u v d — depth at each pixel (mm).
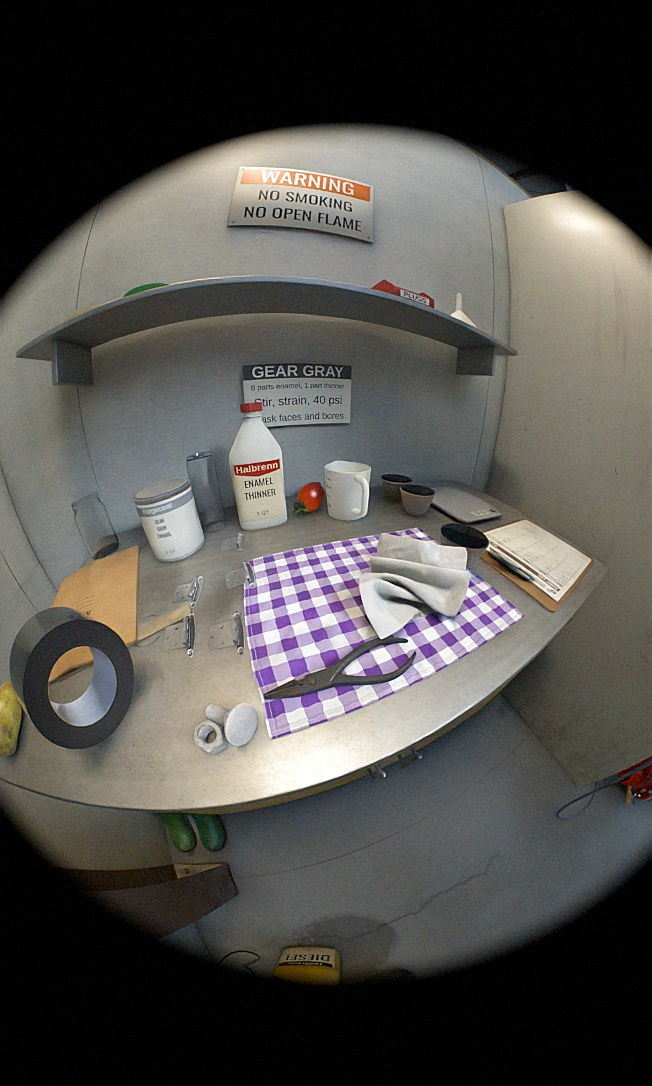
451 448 754
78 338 152
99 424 324
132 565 348
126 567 342
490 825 471
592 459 479
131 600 278
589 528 542
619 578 458
